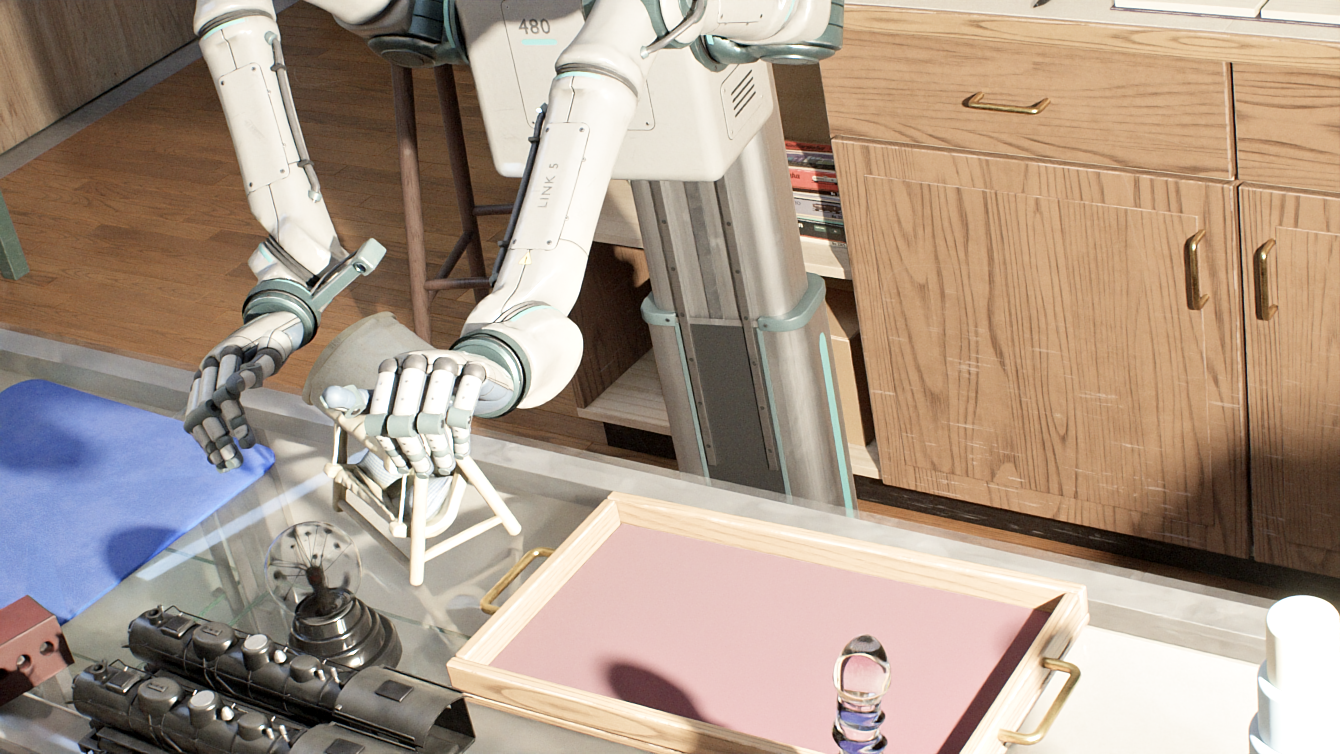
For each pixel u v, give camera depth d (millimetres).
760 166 2306
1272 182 2622
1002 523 3277
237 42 1866
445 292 4313
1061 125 2755
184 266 4647
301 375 4122
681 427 2533
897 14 2780
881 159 2951
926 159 2907
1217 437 2874
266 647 1558
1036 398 3015
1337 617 1194
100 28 5618
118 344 4381
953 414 3119
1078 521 3094
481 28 2102
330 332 4254
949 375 3084
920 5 2776
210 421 1665
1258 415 2817
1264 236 2669
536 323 1592
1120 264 2813
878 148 2944
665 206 2363
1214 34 2537
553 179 1655
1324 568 2886
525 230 1646
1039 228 2857
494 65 2120
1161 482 2966
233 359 1682
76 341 4428
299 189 1839
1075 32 2643
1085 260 2842
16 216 5066
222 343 1704
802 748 1450
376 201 4755
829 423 2490
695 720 1496
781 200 2349
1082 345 2919
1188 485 2942
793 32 1941
